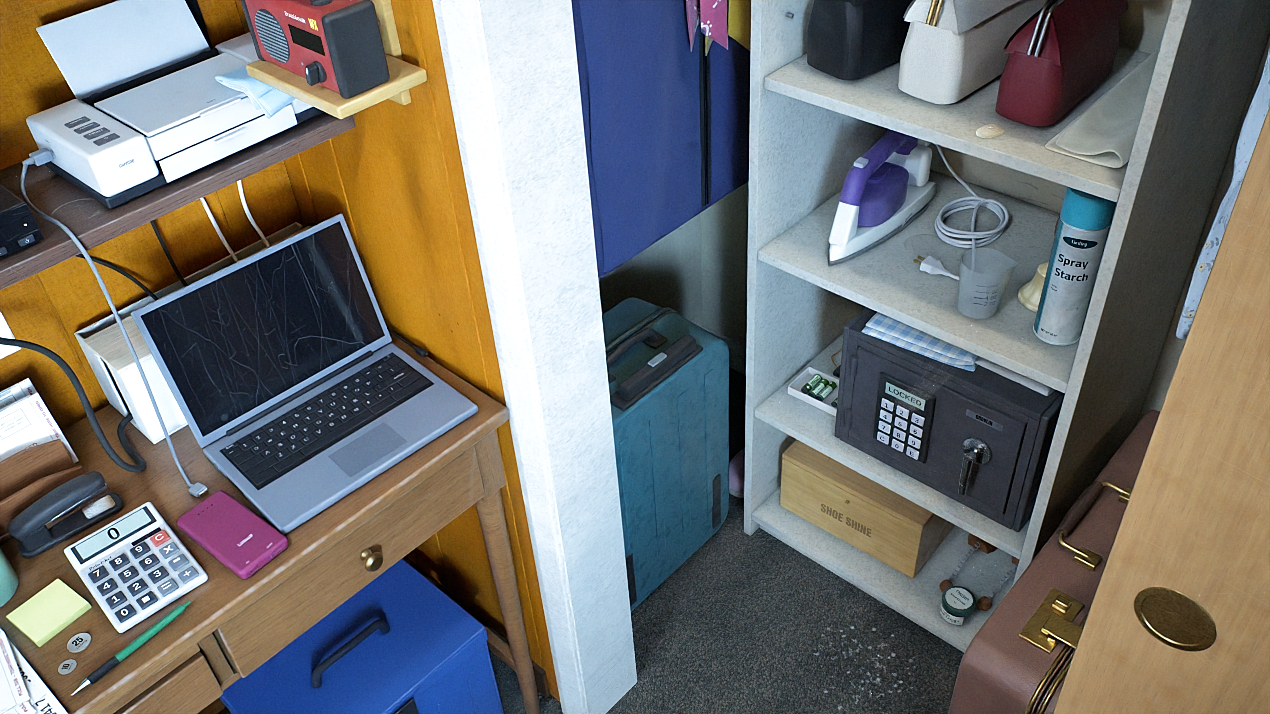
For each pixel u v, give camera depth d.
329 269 1.381
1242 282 0.650
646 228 1.727
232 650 1.186
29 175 1.179
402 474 1.287
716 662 1.910
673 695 1.862
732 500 2.213
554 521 1.480
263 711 1.562
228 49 1.262
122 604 1.140
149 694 1.123
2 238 1.033
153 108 1.144
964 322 1.522
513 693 1.882
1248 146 0.946
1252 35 1.314
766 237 1.698
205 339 1.292
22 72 1.201
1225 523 0.747
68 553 1.187
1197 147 1.336
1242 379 0.682
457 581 1.914
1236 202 0.628
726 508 2.094
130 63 1.222
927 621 1.878
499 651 1.767
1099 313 1.315
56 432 1.296
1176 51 1.094
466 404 1.360
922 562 1.953
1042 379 1.433
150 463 1.326
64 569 1.198
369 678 1.597
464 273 1.301
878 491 1.923
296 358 1.378
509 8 1.036
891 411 1.699
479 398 1.389
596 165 1.575
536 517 1.497
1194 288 1.052
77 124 1.121
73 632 1.129
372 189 1.356
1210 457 0.728
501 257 1.201
